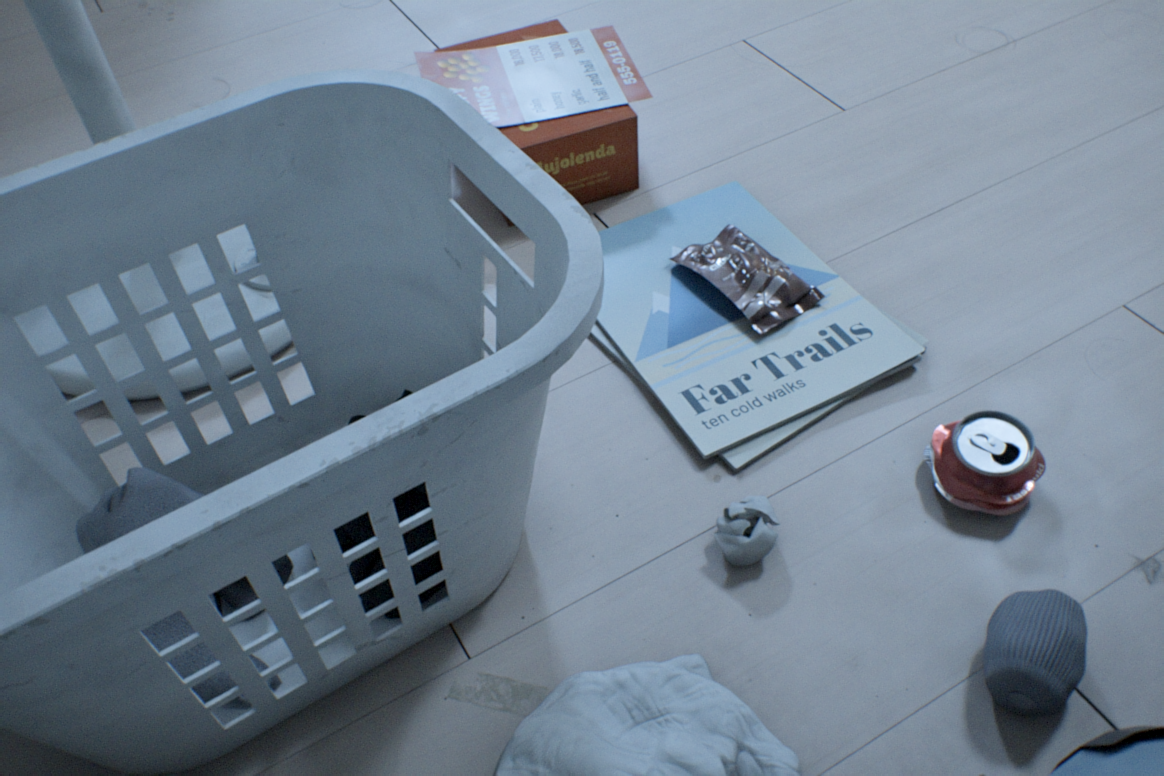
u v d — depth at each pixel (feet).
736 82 3.750
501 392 1.600
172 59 4.087
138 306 2.882
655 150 3.490
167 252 2.230
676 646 2.234
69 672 1.575
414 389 2.684
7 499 2.271
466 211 3.317
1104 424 2.585
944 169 3.332
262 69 3.996
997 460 2.518
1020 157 3.353
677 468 2.563
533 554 2.414
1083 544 2.352
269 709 2.075
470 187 3.404
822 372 2.701
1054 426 2.589
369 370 2.655
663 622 2.275
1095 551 2.338
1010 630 2.050
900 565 2.341
